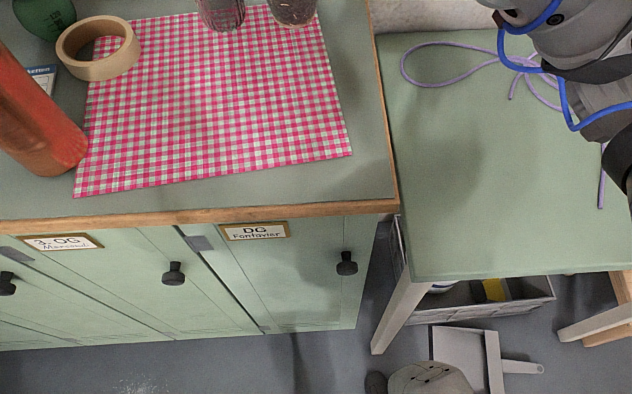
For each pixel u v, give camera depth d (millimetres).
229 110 501
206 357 1193
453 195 559
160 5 601
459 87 655
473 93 648
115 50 553
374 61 548
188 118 495
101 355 1197
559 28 198
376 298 1275
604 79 223
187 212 439
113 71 521
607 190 561
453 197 557
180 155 469
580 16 190
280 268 662
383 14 691
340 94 516
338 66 539
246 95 513
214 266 634
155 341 1215
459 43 696
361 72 534
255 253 597
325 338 1217
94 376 1169
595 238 527
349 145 475
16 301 732
